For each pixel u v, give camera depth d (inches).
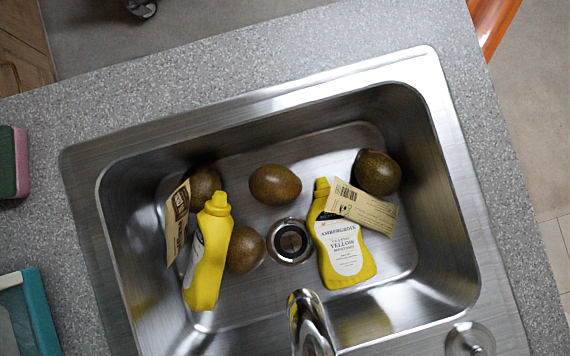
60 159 17.93
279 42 18.30
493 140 18.11
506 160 18.07
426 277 22.62
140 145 18.02
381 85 18.43
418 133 19.75
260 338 21.66
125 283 18.18
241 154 24.76
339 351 17.73
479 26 38.75
